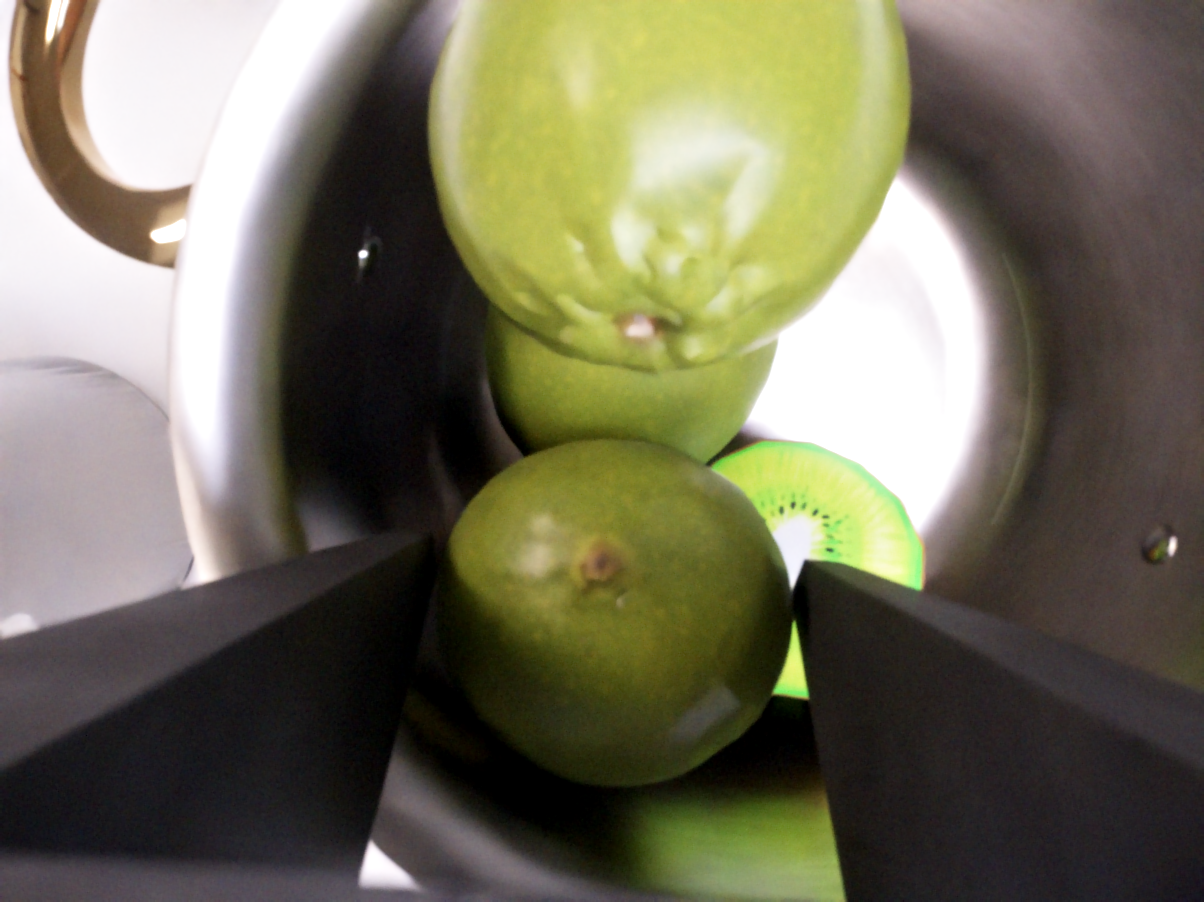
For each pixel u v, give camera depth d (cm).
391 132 12.3
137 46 19.1
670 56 7.0
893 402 19.0
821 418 19.1
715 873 12.4
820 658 11.3
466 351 19.0
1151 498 14.5
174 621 6.0
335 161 11.2
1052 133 14.8
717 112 7.1
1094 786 5.3
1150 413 14.8
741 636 10.6
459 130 8.2
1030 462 18.1
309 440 12.4
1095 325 16.3
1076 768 5.5
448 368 18.8
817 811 14.2
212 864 5.4
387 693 10.2
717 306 7.9
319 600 7.3
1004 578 17.7
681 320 8.2
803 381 19.1
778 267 8.1
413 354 17.8
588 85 7.2
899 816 8.3
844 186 7.9
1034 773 6.0
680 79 7.1
